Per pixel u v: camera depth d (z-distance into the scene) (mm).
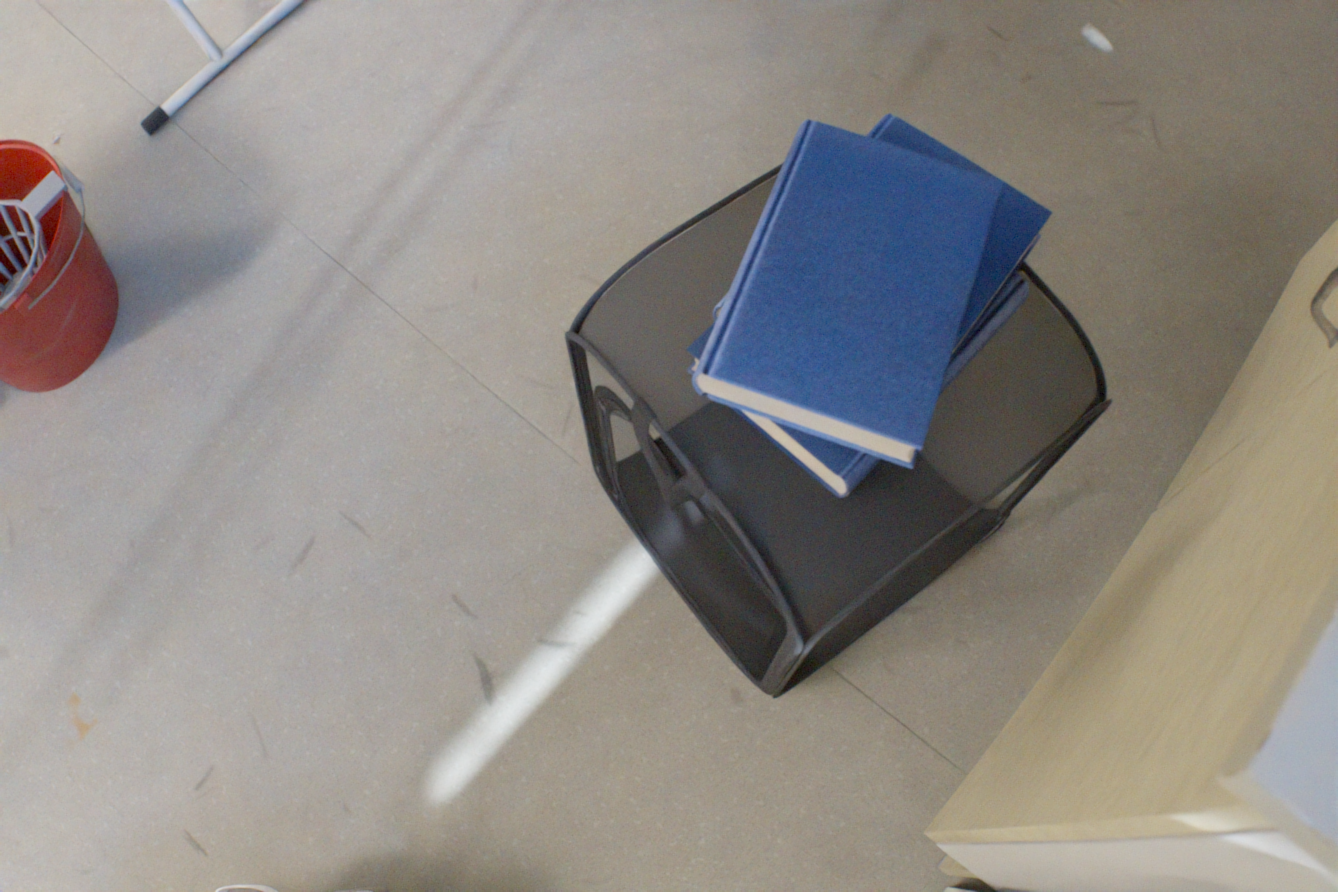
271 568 1336
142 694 1278
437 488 1372
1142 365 1430
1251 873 485
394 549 1345
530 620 1317
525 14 1625
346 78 1588
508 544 1348
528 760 1261
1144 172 1536
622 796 1248
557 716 1279
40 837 1209
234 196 1519
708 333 872
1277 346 1111
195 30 1537
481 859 1221
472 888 1209
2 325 1194
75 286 1298
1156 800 547
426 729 1272
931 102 1570
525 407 1407
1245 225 1509
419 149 1540
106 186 1532
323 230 1497
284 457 1385
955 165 881
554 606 1323
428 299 1459
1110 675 857
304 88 1583
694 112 1559
